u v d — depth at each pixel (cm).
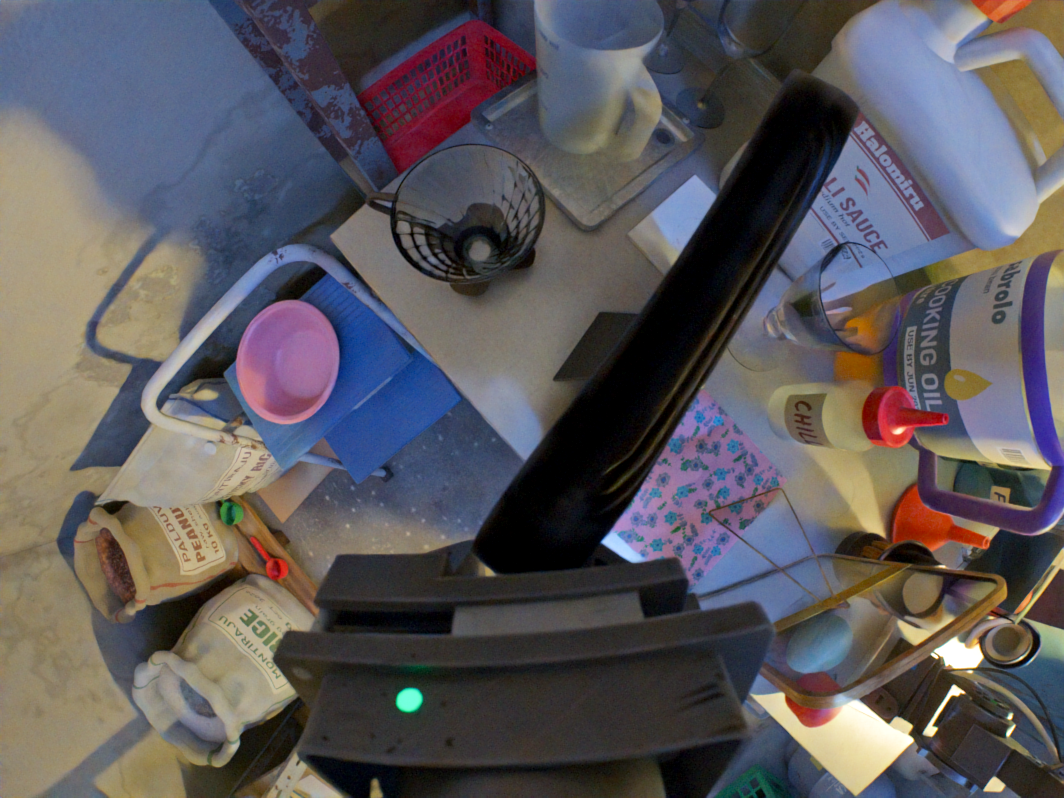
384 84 54.4
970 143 14.1
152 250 51.3
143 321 60.1
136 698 59.4
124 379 64.9
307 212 77.4
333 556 117.0
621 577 8.6
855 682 14.8
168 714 64.7
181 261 58.7
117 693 61.4
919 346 25.8
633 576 8.6
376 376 68.9
